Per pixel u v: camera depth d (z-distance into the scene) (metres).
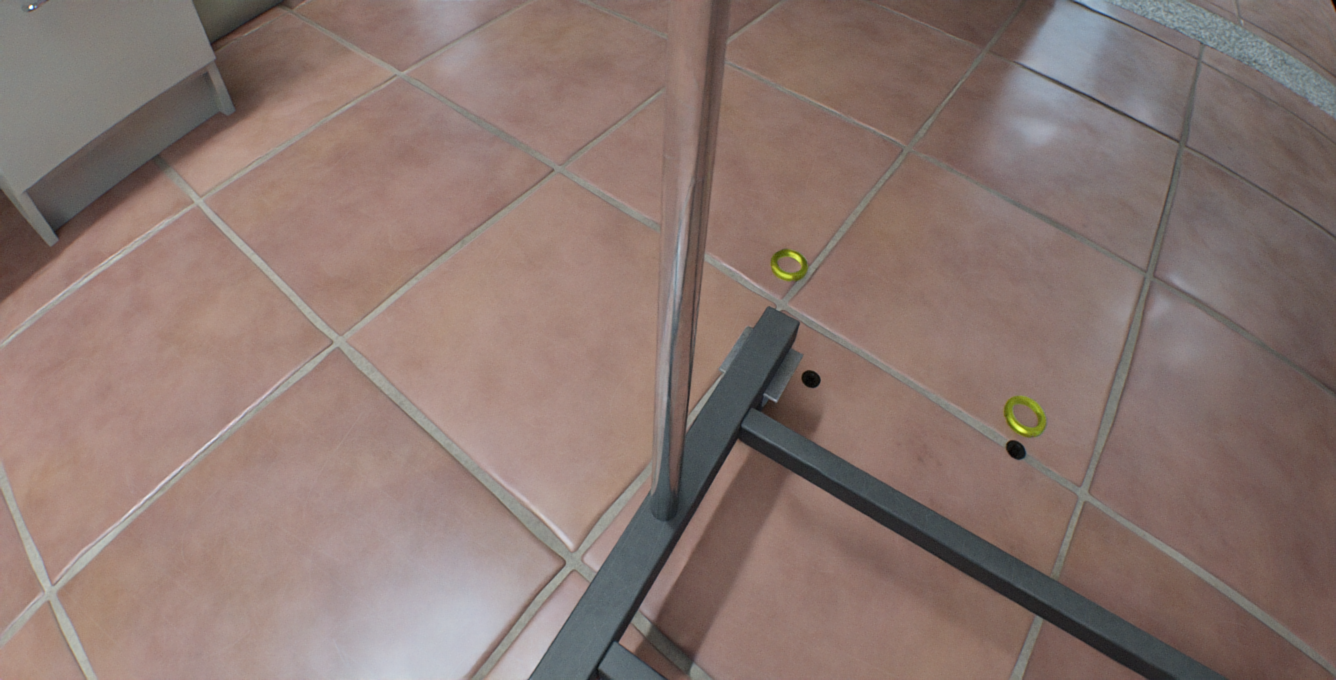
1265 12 1.575
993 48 1.298
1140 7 1.475
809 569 0.667
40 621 0.602
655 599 0.647
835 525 0.695
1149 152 1.110
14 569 0.632
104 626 0.607
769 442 0.610
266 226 0.953
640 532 0.554
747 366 0.657
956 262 0.928
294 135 1.088
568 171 1.036
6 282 0.886
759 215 0.979
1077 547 0.679
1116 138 1.129
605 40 1.270
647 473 0.730
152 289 0.878
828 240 0.950
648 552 0.544
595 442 0.749
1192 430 0.766
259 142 1.076
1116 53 1.322
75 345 0.818
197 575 0.646
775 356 0.665
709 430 0.613
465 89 1.165
